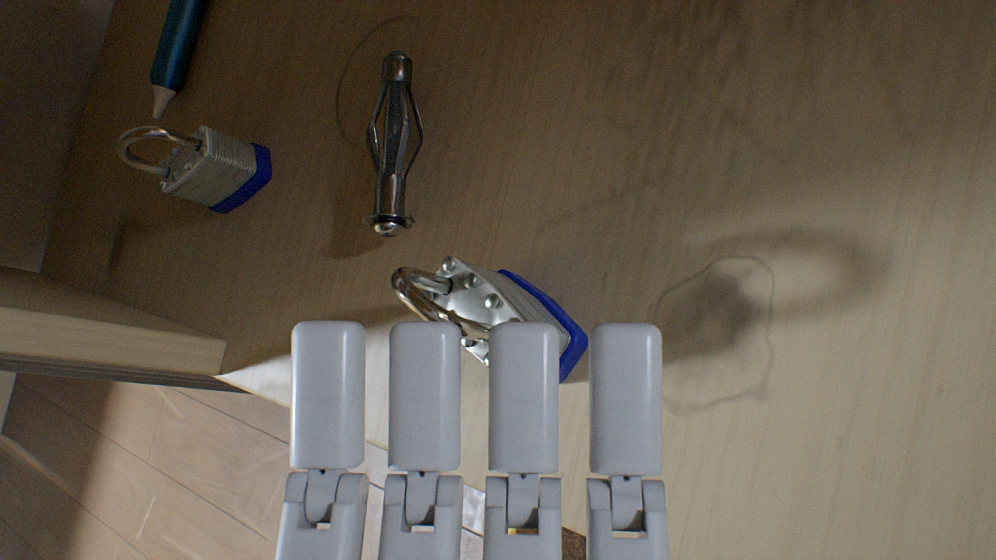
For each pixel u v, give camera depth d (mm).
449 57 309
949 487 175
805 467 195
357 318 312
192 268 400
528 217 267
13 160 522
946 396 179
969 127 187
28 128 526
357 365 149
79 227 496
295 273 344
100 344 319
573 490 235
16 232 530
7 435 2326
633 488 144
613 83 256
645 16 253
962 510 173
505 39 291
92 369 583
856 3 210
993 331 176
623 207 244
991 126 184
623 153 248
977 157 185
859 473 187
